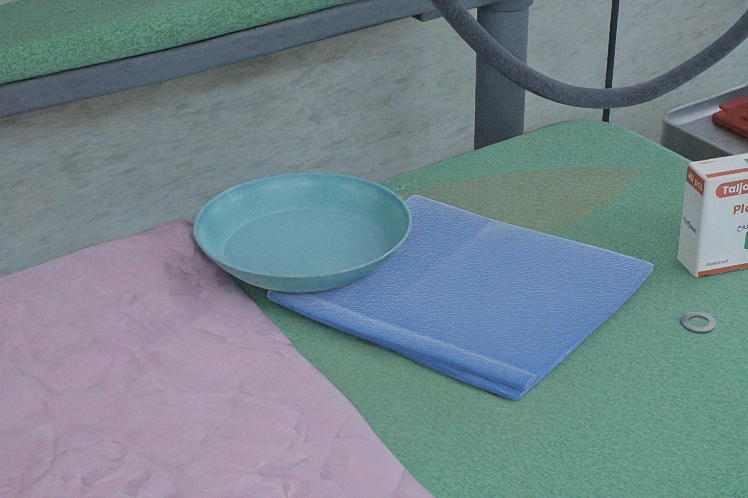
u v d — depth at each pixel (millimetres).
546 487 735
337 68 1200
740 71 1520
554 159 1065
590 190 1019
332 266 899
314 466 748
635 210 993
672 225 974
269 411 791
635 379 817
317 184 974
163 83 1106
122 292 894
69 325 862
